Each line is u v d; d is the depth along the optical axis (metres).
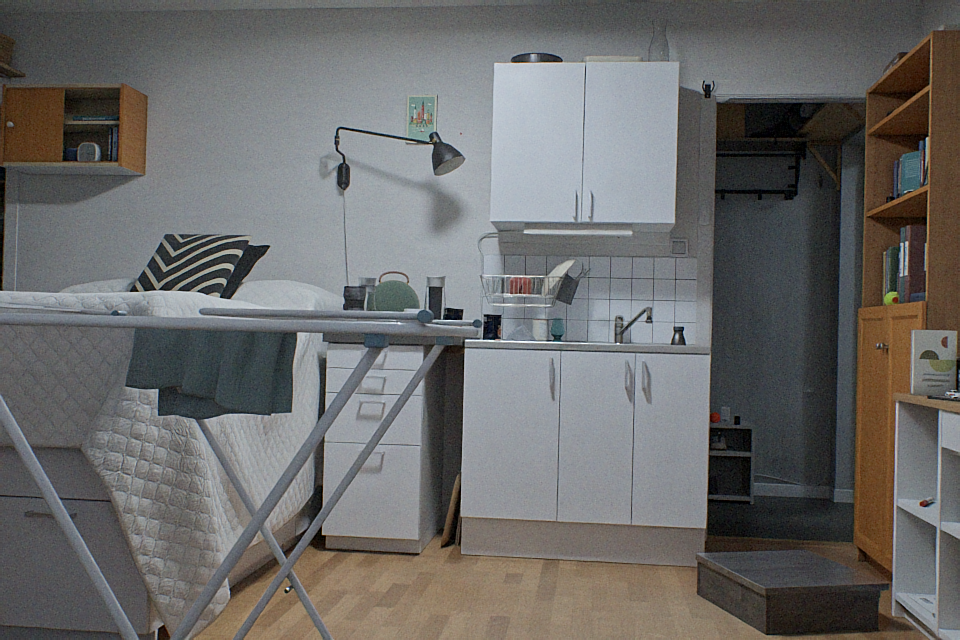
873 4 4.341
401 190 4.584
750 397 5.760
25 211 4.810
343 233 4.614
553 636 2.922
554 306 4.480
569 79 4.144
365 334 1.067
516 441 3.901
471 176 4.545
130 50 4.760
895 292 3.848
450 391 4.538
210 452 2.916
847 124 5.213
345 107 4.624
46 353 2.612
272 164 4.662
